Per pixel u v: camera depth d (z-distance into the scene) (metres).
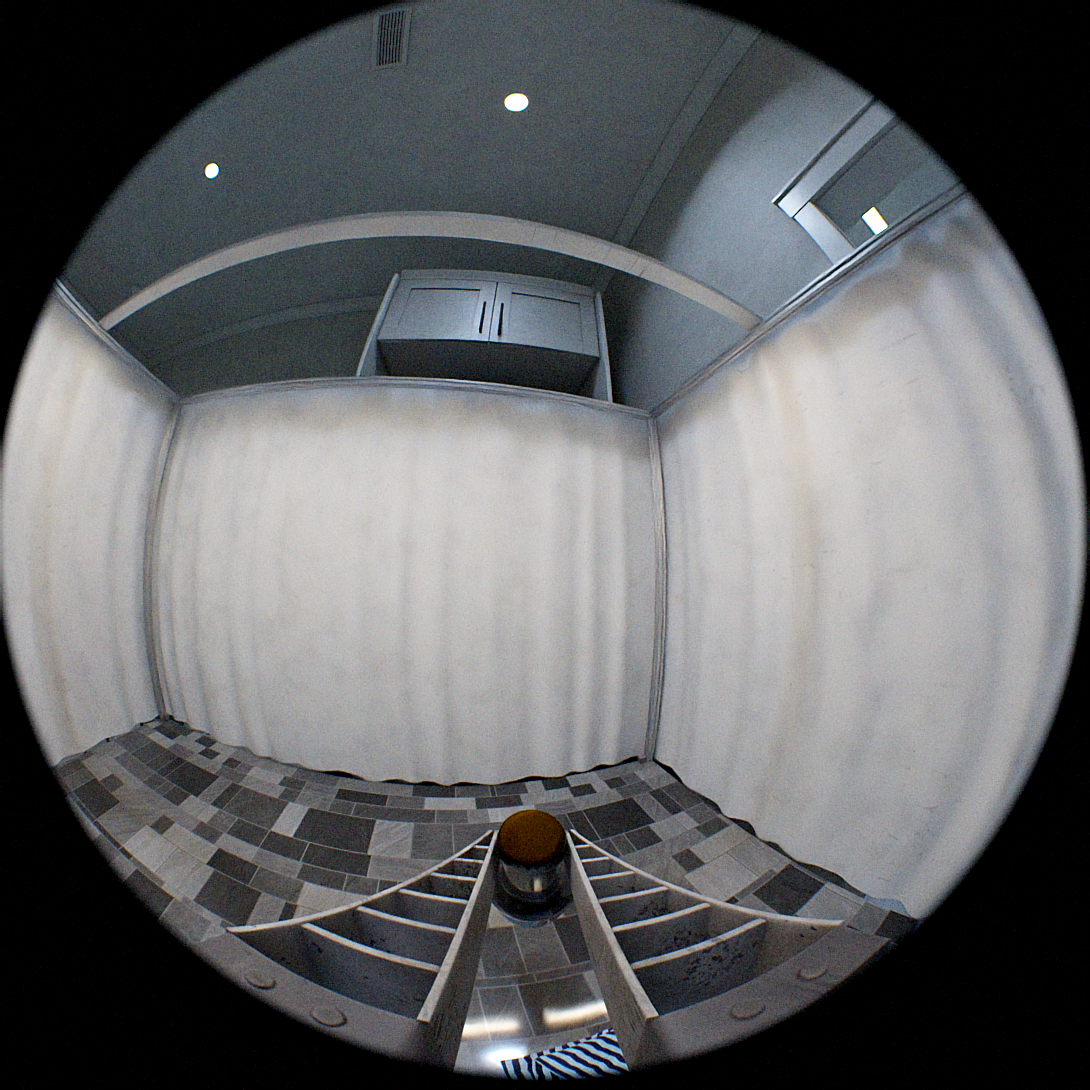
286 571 0.528
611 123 0.502
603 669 0.693
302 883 0.152
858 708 0.227
